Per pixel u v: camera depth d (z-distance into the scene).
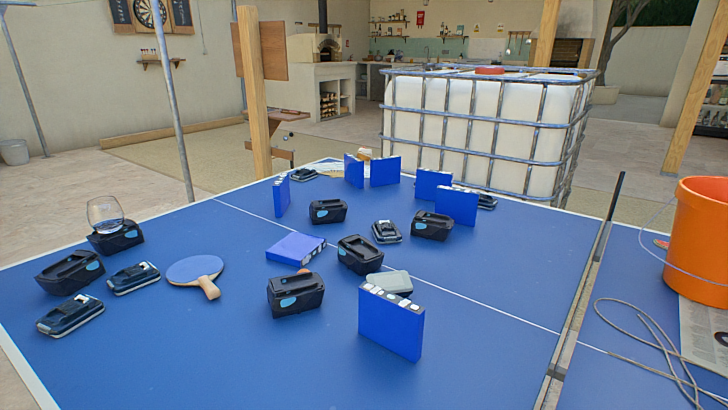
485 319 0.901
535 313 0.922
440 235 1.239
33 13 4.454
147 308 0.931
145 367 0.764
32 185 3.856
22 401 1.560
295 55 6.728
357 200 1.567
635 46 10.383
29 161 4.568
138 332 0.855
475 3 7.843
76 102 4.998
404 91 2.482
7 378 1.665
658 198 3.621
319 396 0.704
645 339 0.843
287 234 1.290
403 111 2.496
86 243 1.226
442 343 0.829
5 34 4.190
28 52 4.502
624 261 1.142
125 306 0.938
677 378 0.736
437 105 2.374
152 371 0.755
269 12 7.026
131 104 5.535
